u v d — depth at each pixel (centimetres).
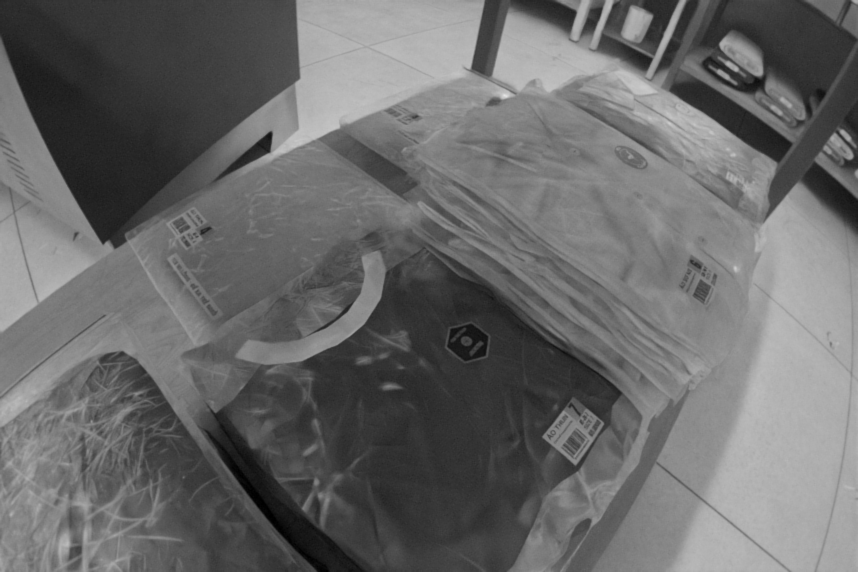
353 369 29.7
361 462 26.0
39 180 47.8
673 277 30.5
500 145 37.0
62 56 34.7
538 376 31.4
